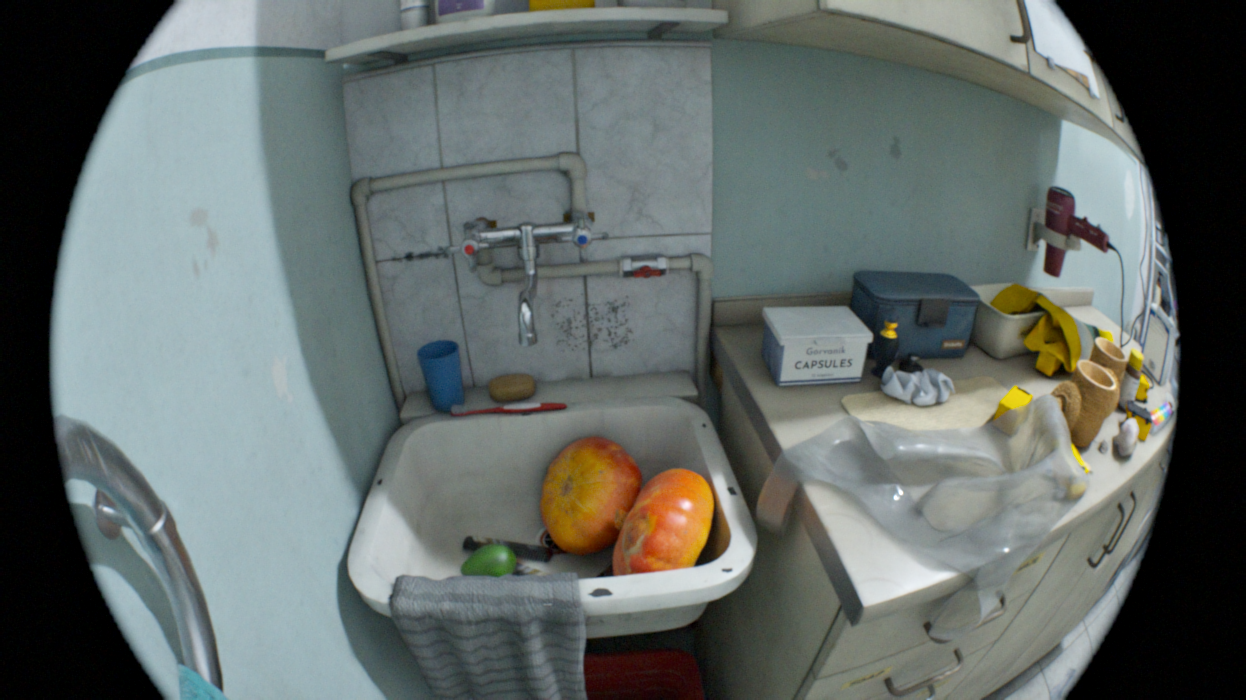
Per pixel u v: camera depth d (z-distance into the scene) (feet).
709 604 3.492
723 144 2.577
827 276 2.975
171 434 1.016
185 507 1.024
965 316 2.440
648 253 2.791
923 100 2.492
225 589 1.117
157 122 0.851
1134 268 3.200
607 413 2.800
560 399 2.898
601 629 2.046
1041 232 2.808
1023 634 2.095
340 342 2.287
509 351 2.973
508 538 2.724
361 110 2.266
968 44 1.246
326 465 2.010
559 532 2.467
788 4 1.432
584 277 2.824
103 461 0.503
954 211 2.836
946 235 2.910
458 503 2.881
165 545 0.650
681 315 2.974
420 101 2.294
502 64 2.262
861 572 1.437
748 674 2.518
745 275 2.929
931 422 2.065
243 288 1.456
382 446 2.727
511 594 1.715
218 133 1.206
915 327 2.475
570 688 2.020
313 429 1.932
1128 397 1.834
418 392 3.004
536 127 2.430
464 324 2.872
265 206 1.584
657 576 1.820
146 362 0.927
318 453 1.950
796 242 2.862
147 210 0.896
